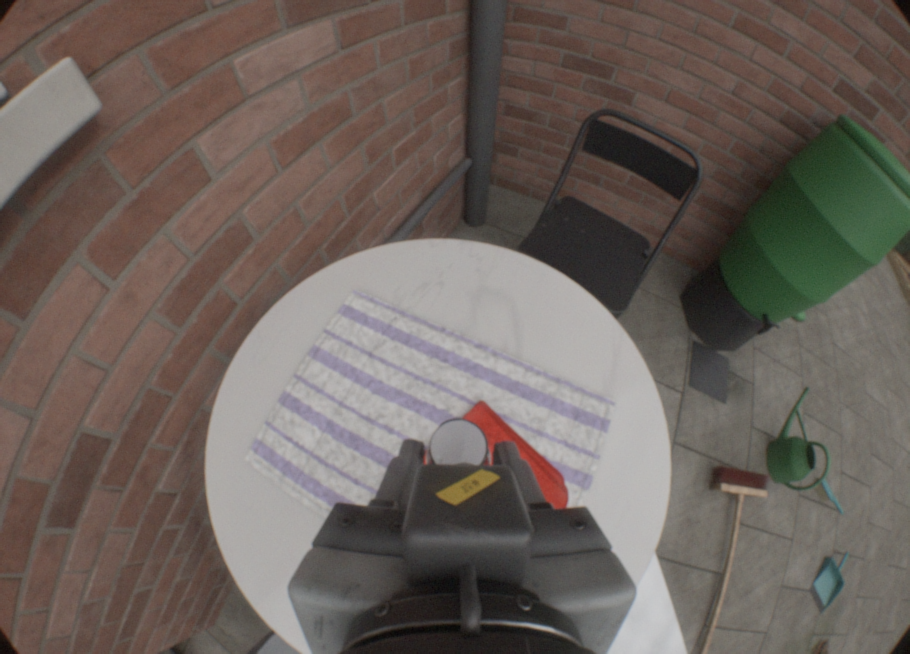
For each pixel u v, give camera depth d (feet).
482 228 4.948
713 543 2.637
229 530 1.000
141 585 1.198
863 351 3.772
